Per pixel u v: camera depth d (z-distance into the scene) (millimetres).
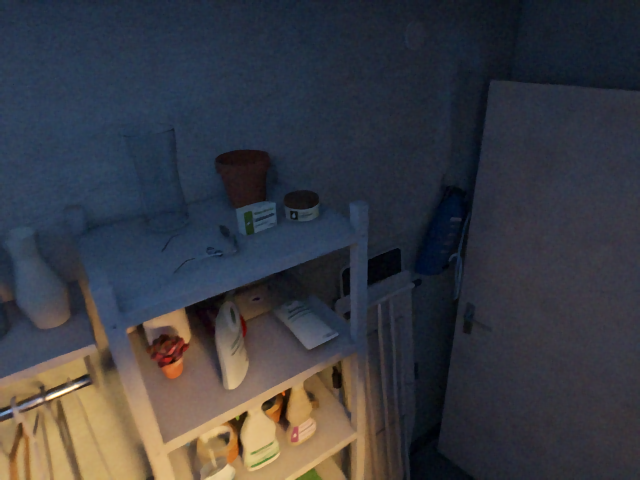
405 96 1366
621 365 1474
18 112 811
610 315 1441
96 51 846
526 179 1486
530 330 1686
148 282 748
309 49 1111
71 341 795
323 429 1215
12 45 770
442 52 1387
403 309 1719
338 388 1303
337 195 1356
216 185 1102
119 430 1211
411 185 1544
